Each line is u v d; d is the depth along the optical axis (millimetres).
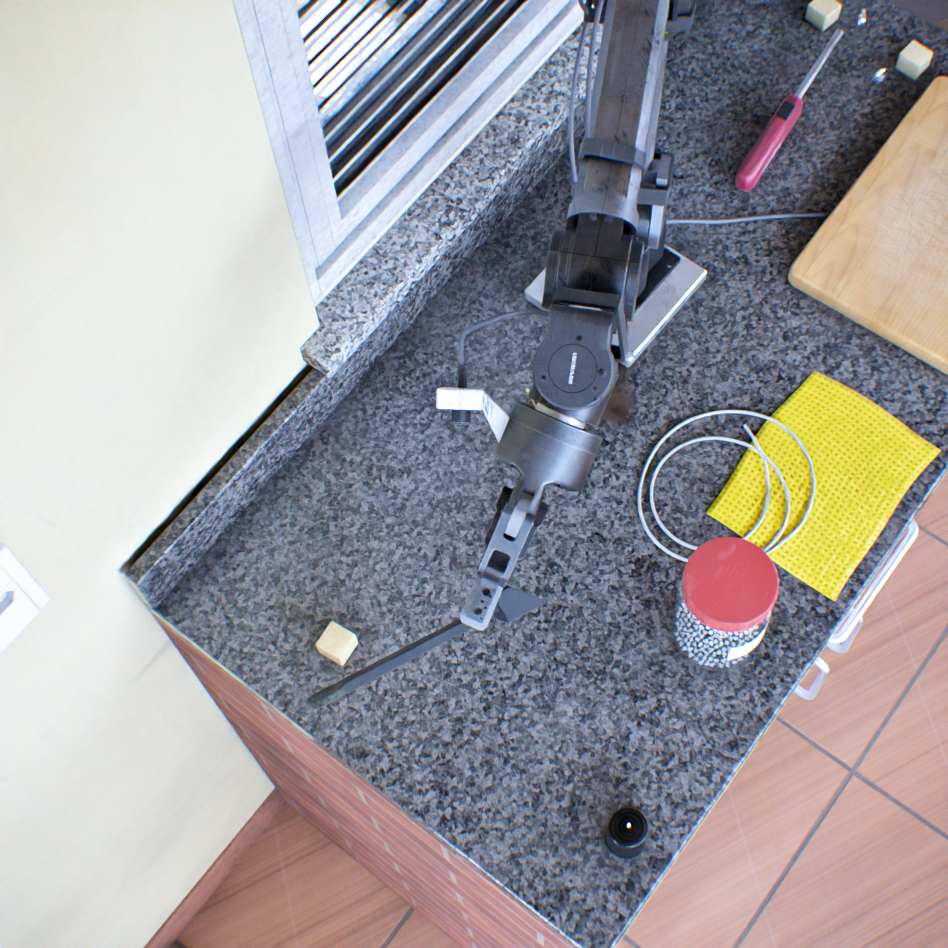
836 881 2155
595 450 1129
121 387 1198
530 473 1109
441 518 1451
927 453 1459
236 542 1448
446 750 1350
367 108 1394
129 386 1207
